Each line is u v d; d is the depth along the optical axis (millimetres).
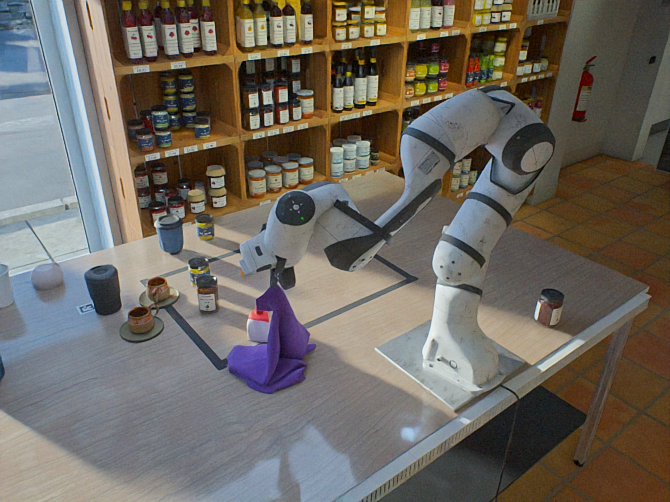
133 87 2480
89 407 1333
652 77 5025
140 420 1299
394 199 2424
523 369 1478
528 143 1025
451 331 1401
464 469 1952
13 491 1133
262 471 1182
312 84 2829
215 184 2612
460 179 3824
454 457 1996
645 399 2597
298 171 2933
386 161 3284
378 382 1424
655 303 3290
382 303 1732
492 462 1981
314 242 2069
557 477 2212
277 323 1388
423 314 1685
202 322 1630
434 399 1375
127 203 2473
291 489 1145
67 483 1150
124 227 2631
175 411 1325
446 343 1413
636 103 5194
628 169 5211
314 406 1347
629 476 2223
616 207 4462
